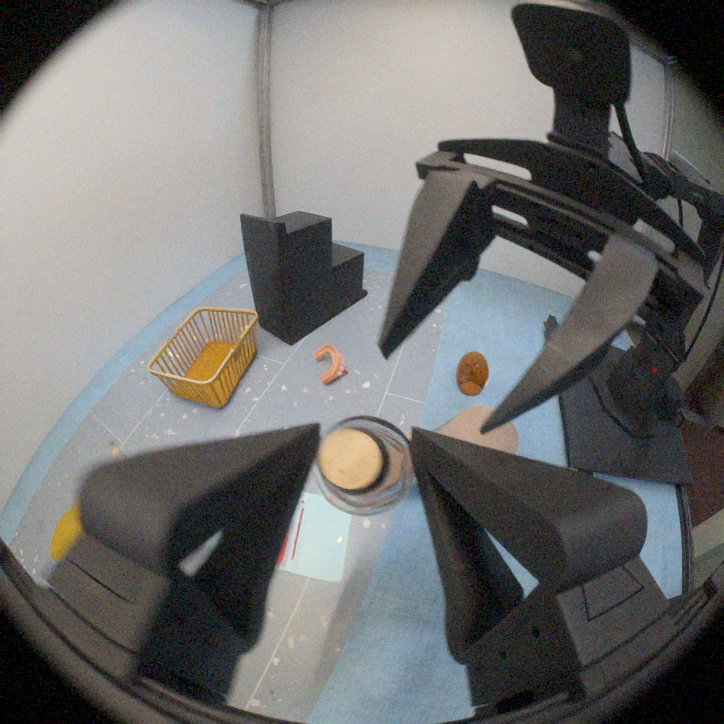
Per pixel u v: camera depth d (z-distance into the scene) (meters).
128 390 0.417
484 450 0.063
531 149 0.087
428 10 0.296
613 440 0.338
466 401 0.437
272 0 0.293
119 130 0.279
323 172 0.759
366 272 0.740
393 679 0.157
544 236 0.108
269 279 0.442
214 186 0.625
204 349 0.490
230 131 0.573
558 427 0.395
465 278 0.125
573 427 0.363
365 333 0.550
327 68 0.505
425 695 0.137
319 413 0.413
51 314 0.299
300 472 0.078
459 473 0.056
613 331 0.057
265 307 0.501
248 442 0.060
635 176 0.076
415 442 0.092
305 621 0.208
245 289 0.671
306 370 0.475
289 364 0.484
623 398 0.368
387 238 0.855
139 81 0.237
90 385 0.416
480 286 0.723
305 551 0.268
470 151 0.113
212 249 0.716
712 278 0.708
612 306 0.058
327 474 0.069
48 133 0.129
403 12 0.319
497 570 0.050
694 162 0.410
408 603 0.228
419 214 0.097
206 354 0.489
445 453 0.065
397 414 0.416
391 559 0.267
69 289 0.330
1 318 0.181
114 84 0.189
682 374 1.189
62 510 0.222
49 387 0.315
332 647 0.186
